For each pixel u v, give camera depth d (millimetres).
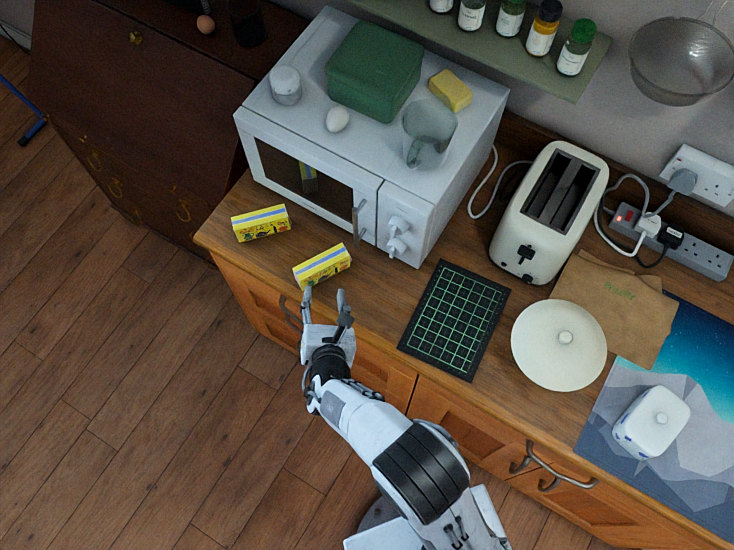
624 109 1246
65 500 2070
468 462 2107
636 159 1342
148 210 2142
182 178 1637
